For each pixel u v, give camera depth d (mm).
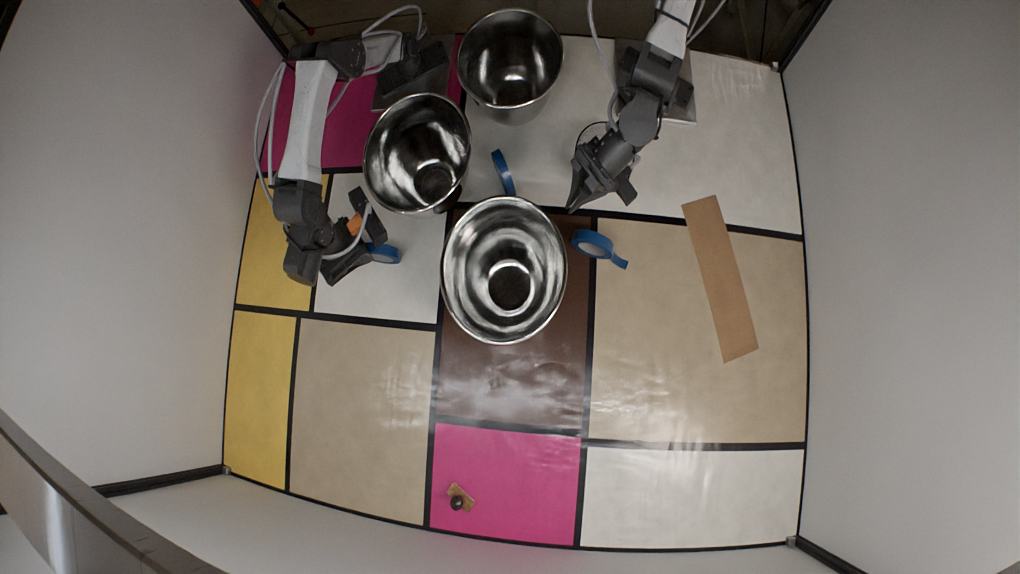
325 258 719
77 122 433
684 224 884
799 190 871
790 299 838
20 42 275
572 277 889
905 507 448
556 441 844
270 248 967
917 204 472
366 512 853
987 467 294
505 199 743
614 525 807
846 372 669
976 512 298
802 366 813
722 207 882
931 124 420
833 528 636
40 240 387
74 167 443
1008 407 272
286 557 579
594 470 828
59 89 379
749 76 924
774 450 794
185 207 754
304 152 589
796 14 1111
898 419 501
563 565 727
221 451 900
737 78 926
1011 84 243
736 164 894
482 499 839
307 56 591
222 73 807
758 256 859
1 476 87
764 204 874
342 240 755
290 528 695
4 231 311
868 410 587
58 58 360
